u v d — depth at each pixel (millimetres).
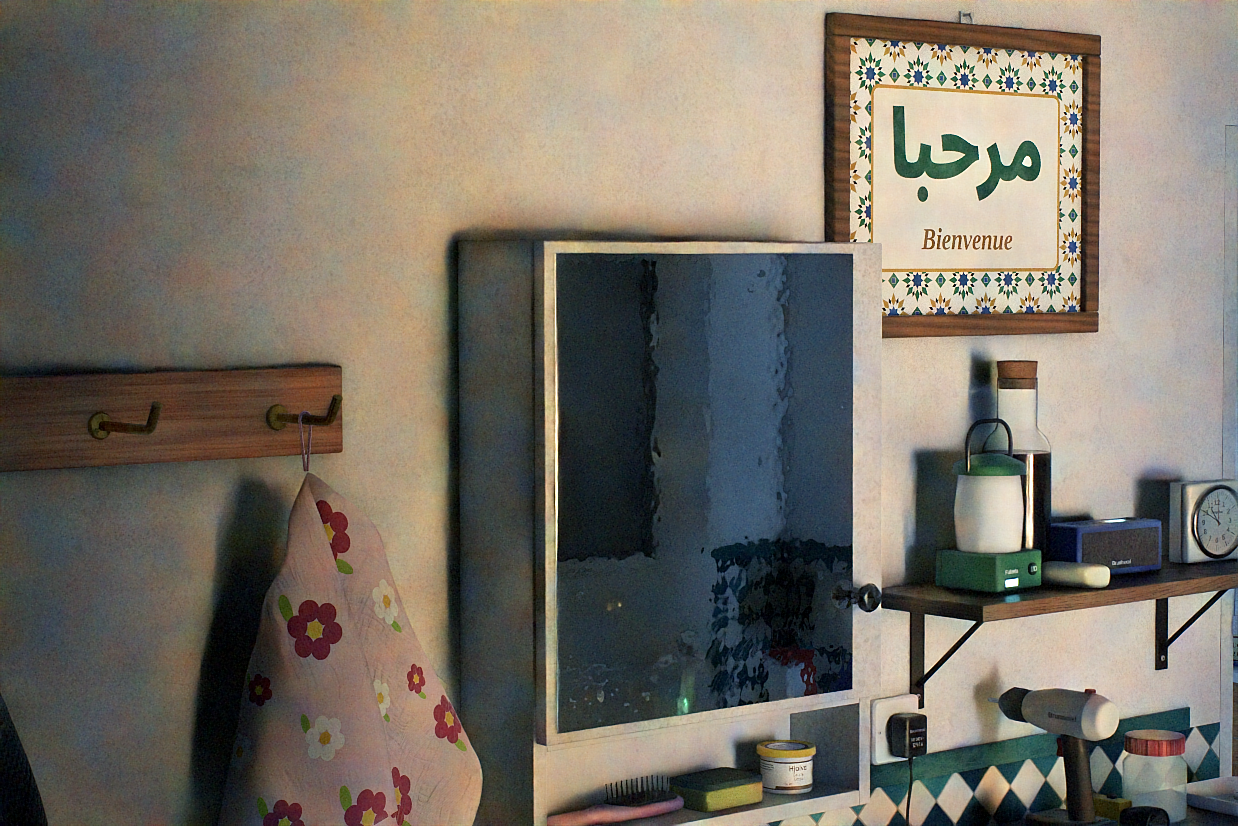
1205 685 3608
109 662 2493
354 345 2662
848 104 3085
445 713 2607
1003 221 3286
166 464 2525
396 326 2696
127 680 2506
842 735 2999
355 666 2527
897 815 3214
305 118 2613
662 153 2923
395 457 2701
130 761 2512
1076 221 3378
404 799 2580
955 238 3230
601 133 2864
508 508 2686
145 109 2495
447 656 2755
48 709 2453
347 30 2642
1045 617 3382
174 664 2540
